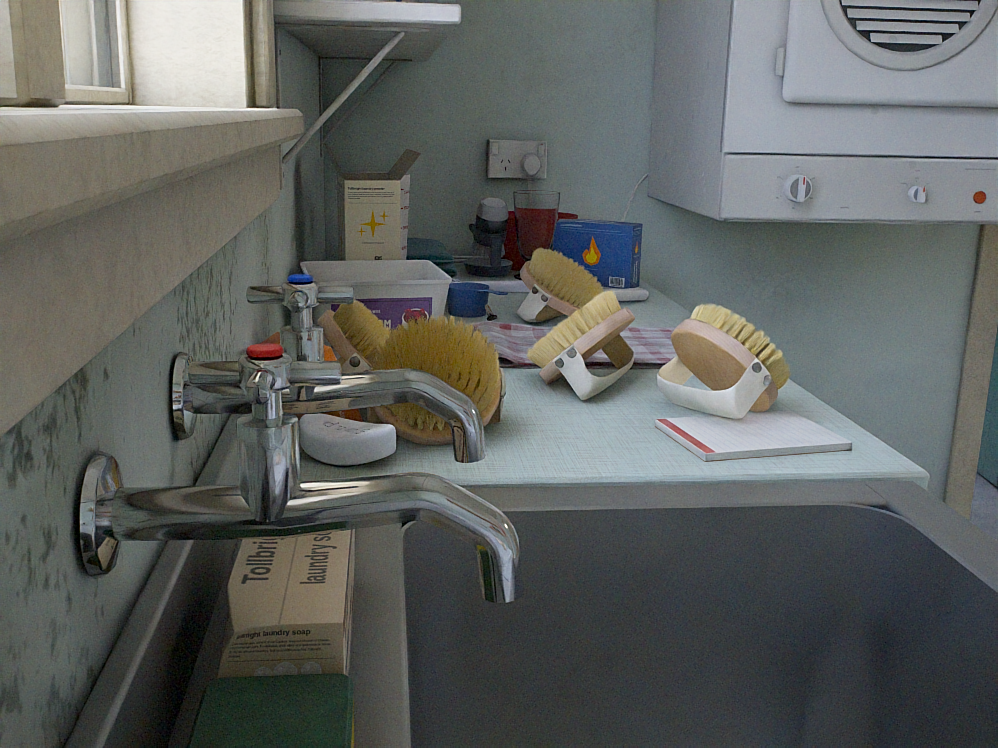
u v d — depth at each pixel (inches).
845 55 61.57
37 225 9.88
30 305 11.97
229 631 19.57
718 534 31.86
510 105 80.60
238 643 19.01
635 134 82.21
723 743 33.38
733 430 38.08
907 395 90.37
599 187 82.94
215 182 25.07
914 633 30.26
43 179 9.57
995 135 65.09
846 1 60.62
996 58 62.61
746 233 85.19
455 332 37.55
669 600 32.13
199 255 22.87
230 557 26.69
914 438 91.46
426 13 42.47
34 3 17.54
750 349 39.15
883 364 89.40
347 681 18.87
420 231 82.25
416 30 45.17
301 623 18.96
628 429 38.96
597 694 32.53
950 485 92.30
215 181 25.07
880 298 87.87
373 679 21.53
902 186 65.09
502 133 81.06
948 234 87.12
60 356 13.07
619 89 81.20
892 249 86.91
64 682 15.20
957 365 90.18
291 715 17.78
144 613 18.34
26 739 13.59
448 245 82.77
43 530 14.30
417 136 80.41
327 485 16.76
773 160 63.79
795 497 32.41
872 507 31.83
